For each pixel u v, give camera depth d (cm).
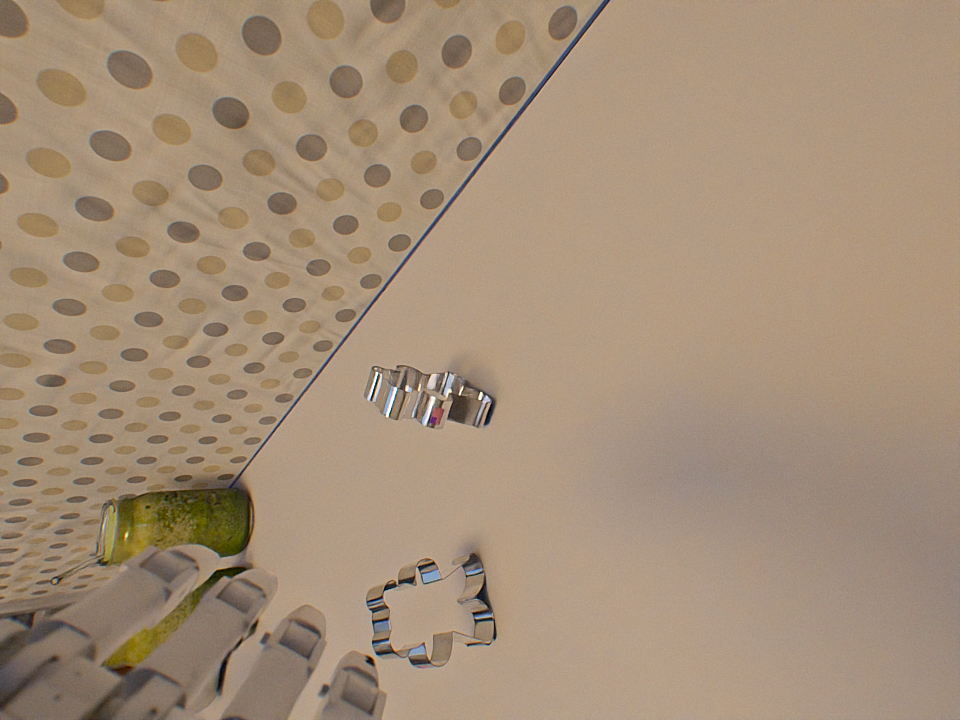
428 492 44.5
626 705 29.0
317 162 39.5
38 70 29.1
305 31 31.8
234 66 32.2
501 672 36.0
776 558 24.4
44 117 31.1
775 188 26.6
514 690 34.9
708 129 29.7
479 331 42.2
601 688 30.2
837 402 23.4
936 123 22.1
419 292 49.3
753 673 24.6
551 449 35.2
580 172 36.4
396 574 46.4
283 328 54.0
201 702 70.1
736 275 27.5
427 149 41.7
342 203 43.3
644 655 28.6
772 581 24.4
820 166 25.2
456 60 36.4
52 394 51.0
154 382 54.4
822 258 24.6
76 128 32.2
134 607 11.4
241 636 12.9
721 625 25.9
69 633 9.8
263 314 51.3
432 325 47.1
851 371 23.2
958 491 20.1
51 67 29.2
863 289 23.2
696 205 29.6
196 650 11.2
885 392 22.2
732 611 25.6
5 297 40.4
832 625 22.5
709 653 26.1
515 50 37.2
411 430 47.4
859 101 24.3
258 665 12.0
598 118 35.8
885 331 22.5
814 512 23.6
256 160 37.7
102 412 55.8
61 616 10.1
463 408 38.6
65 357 47.5
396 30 33.5
